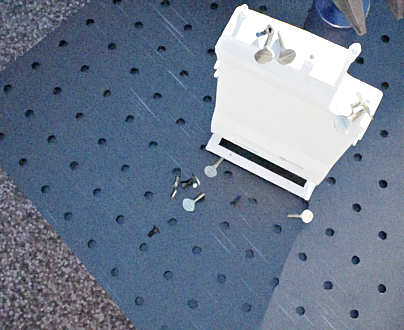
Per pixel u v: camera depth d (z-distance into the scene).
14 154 0.958
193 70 0.982
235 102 0.772
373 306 0.911
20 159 0.957
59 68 0.984
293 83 0.615
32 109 0.971
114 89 0.977
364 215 0.937
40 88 0.978
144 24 0.997
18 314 1.609
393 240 0.929
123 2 1.005
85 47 0.990
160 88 0.977
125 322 1.603
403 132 0.961
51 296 1.617
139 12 1.001
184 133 0.963
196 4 1.003
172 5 1.003
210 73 0.981
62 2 1.774
